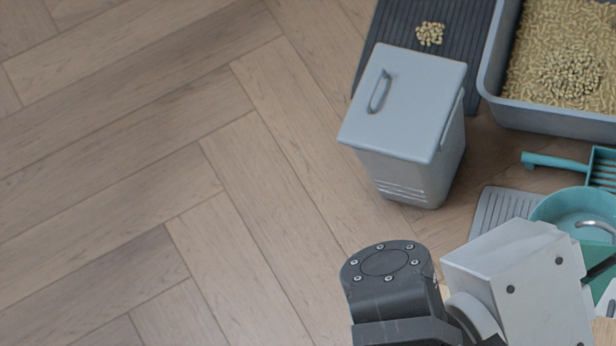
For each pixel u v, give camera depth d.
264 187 1.910
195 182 1.917
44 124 1.974
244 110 1.978
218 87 2.000
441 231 1.866
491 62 1.881
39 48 2.045
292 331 1.795
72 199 1.908
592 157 1.877
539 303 0.645
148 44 2.044
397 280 0.563
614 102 1.929
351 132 1.667
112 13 2.076
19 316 1.817
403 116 1.677
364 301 0.550
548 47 1.981
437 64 1.716
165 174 1.925
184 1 2.084
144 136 1.959
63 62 2.031
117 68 2.022
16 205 1.906
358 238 1.864
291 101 1.983
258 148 1.943
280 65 2.017
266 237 1.869
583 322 0.677
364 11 2.065
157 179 1.921
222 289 1.830
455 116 1.762
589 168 1.867
